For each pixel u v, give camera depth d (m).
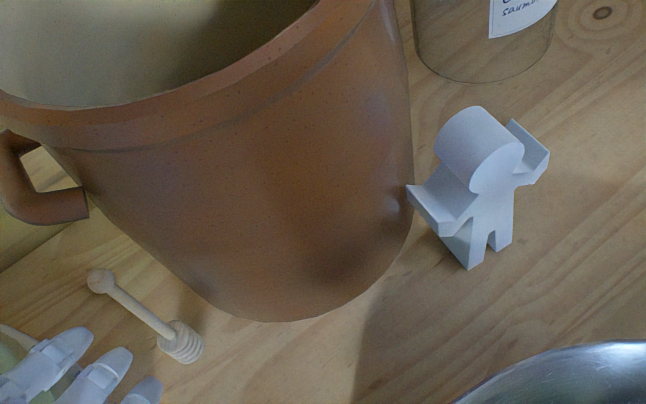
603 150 0.365
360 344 0.337
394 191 0.284
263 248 0.247
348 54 0.200
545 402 0.239
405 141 0.277
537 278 0.333
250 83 0.170
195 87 0.167
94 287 0.269
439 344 0.327
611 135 0.370
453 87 0.418
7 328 0.335
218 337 0.360
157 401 0.251
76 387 0.220
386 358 0.330
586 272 0.329
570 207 0.351
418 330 0.334
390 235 0.309
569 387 0.234
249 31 0.351
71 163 0.215
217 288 0.292
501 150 0.257
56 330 0.390
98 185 0.222
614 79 0.391
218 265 0.260
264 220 0.232
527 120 0.390
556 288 0.328
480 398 0.222
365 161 0.241
